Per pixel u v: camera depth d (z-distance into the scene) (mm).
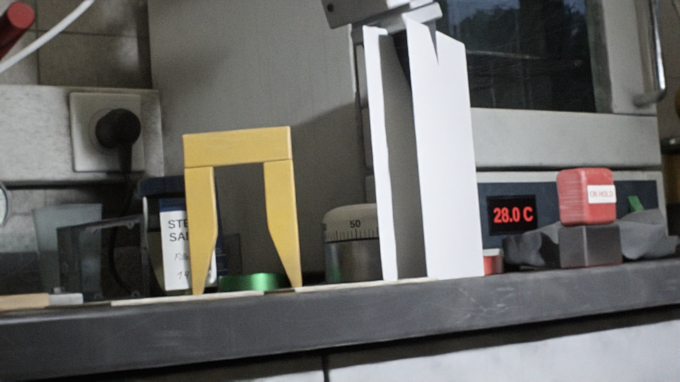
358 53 1095
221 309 612
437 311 703
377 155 850
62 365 555
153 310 588
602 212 892
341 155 1115
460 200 904
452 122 905
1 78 1298
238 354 616
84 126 1288
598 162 1253
